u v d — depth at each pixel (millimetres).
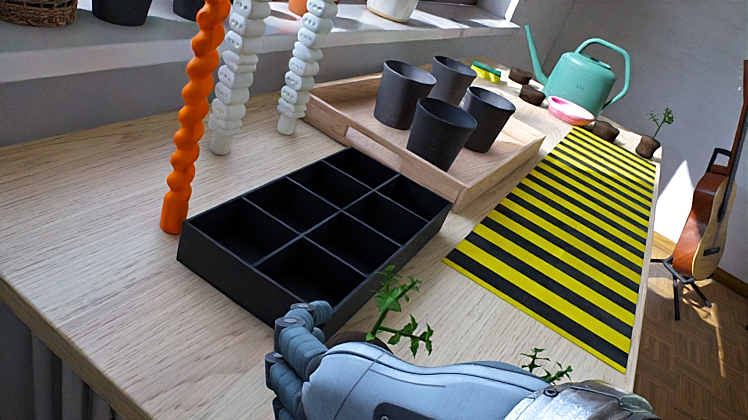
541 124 1197
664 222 2892
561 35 2853
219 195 532
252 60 544
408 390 169
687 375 1957
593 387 142
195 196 516
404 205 633
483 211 712
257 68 834
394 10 1103
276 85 903
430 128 687
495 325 511
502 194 782
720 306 2583
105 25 563
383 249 503
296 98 663
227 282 414
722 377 2030
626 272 708
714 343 2240
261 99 768
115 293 381
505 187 808
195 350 366
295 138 699
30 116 538
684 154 2741
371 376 177
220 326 392
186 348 364
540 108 1325
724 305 2610
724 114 2594
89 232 423
